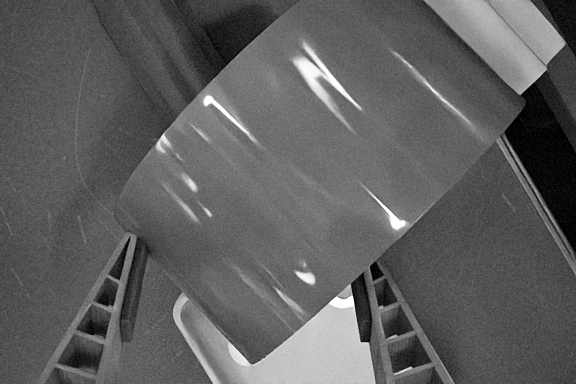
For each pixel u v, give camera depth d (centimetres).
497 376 34.2
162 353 33.8
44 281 33.5
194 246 17.8
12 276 33.5
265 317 17.6
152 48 30.1
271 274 17.0
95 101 33.2
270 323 17.6
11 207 33.3
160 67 30.2
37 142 33.2
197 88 30.3
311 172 16.4
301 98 16.5
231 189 16.8
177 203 17.5
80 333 16.2
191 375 33.9
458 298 34.0
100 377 15.1
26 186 33.3
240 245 17.1
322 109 16.5
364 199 16.3
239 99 16.5
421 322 34.0
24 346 33.6
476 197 33.8
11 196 33.3
